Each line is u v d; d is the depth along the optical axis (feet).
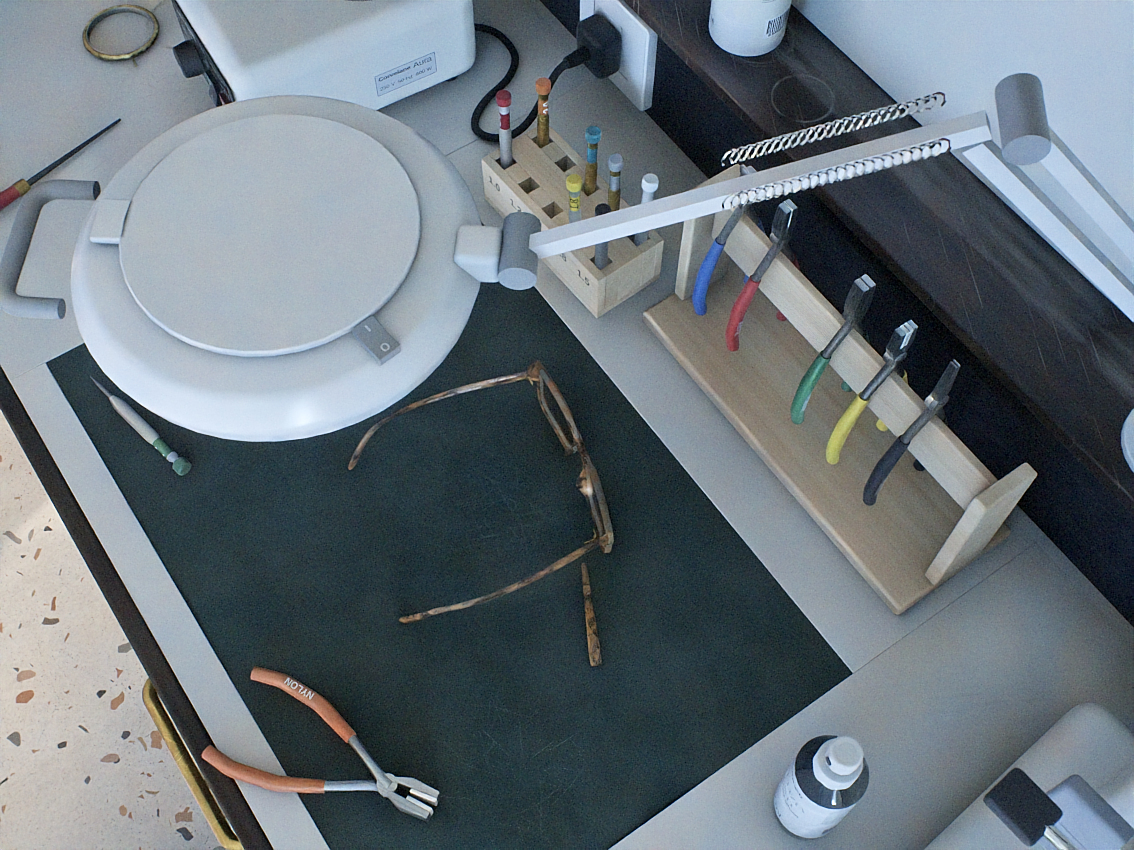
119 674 5.609
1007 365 2.519
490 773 2.494
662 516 2.757
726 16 2.828
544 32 3.433
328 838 2.434
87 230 2.011
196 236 1.973
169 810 5.332
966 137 1.702
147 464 2.812
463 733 2.531
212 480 2.794
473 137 3.258
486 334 2.977
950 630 2.635
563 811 2.460
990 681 2.584
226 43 2.995
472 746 2.519
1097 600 2.667
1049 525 2.705
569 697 2.566
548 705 2.558
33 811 5.328
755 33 2.840
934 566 2.590
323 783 2.454
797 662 2.603
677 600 2.666
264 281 1.934
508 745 2.520
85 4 3.475
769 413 2.832
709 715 2.550
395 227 1.983
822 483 2.751
